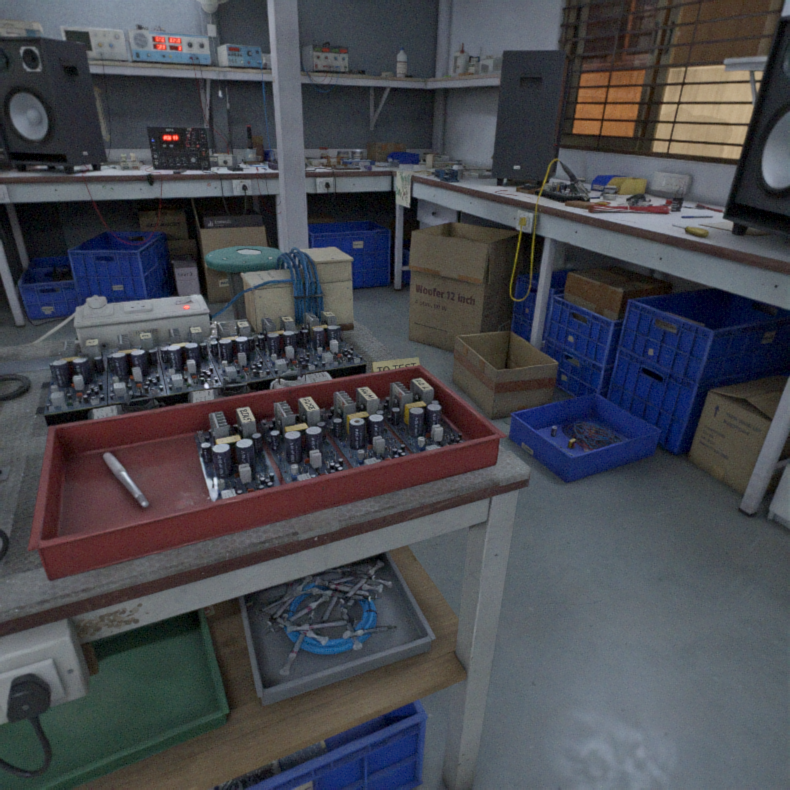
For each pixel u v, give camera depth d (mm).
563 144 3491
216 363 987
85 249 3438
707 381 2070
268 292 1117
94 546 559
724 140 4550
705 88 4620
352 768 988
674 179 2770
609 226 2168
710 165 2626
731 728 1223
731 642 1425
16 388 935
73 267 3280
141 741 799
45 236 3875
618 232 2148
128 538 572
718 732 1215
